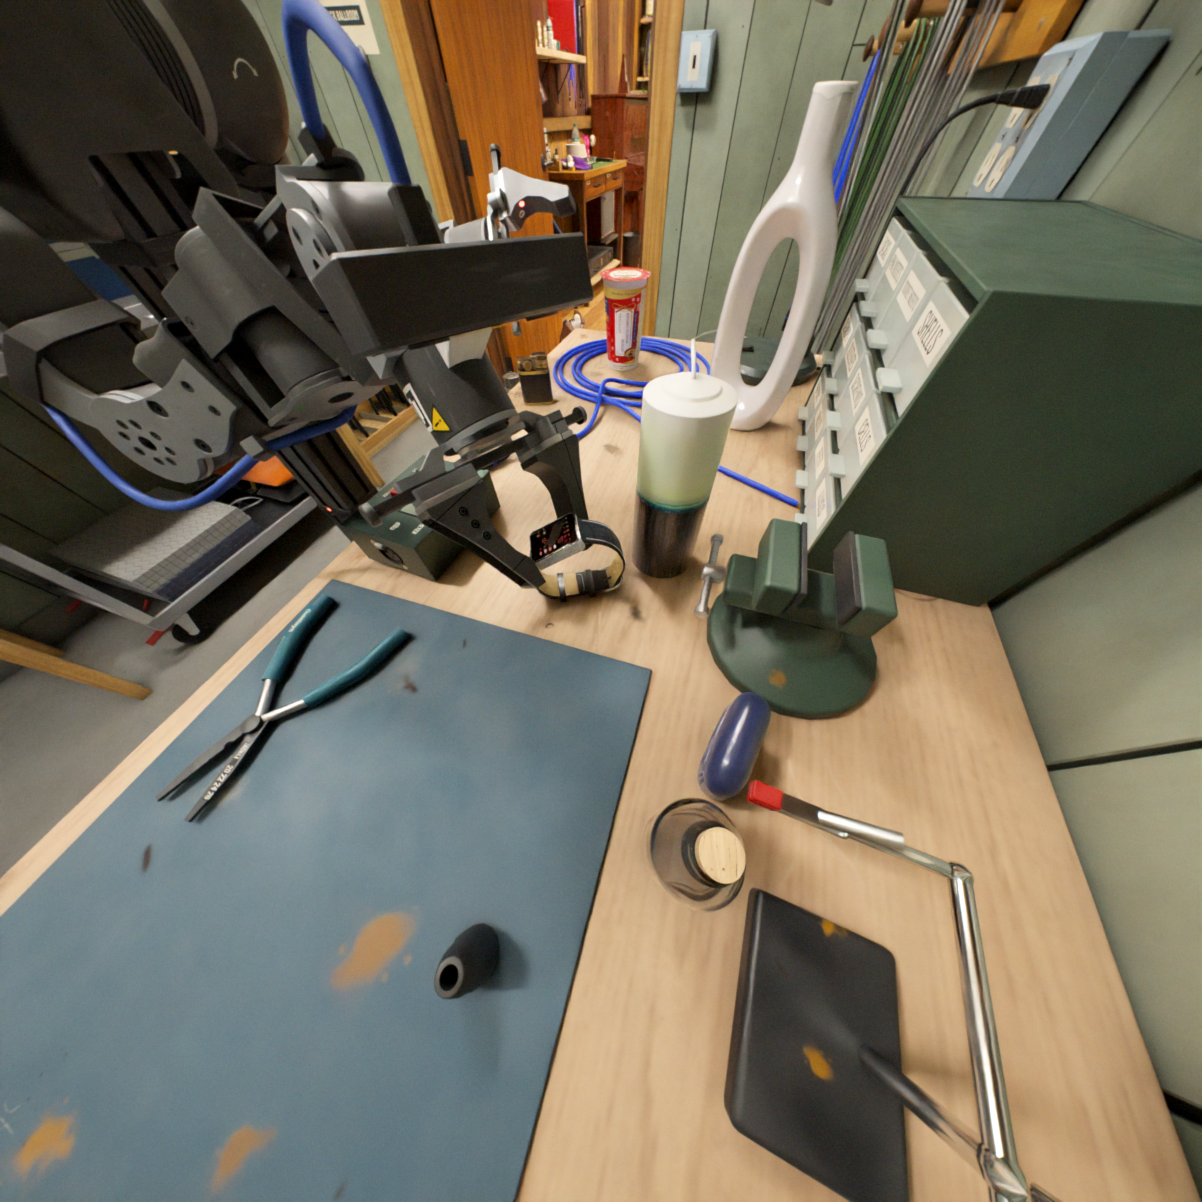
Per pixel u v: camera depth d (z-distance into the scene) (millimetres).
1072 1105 144
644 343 601
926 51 665
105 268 965
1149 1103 144
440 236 181
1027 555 241
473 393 195
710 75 1099
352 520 288
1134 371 160
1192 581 182
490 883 186
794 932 164
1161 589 192
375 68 1321
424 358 184
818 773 217
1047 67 318
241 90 319
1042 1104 145
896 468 224
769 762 221
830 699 228
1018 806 206
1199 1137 138
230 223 164
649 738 230
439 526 221
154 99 267
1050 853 193
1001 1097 98
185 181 330
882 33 675
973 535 242
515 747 225
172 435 232
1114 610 210
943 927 176
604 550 329
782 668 234
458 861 191
